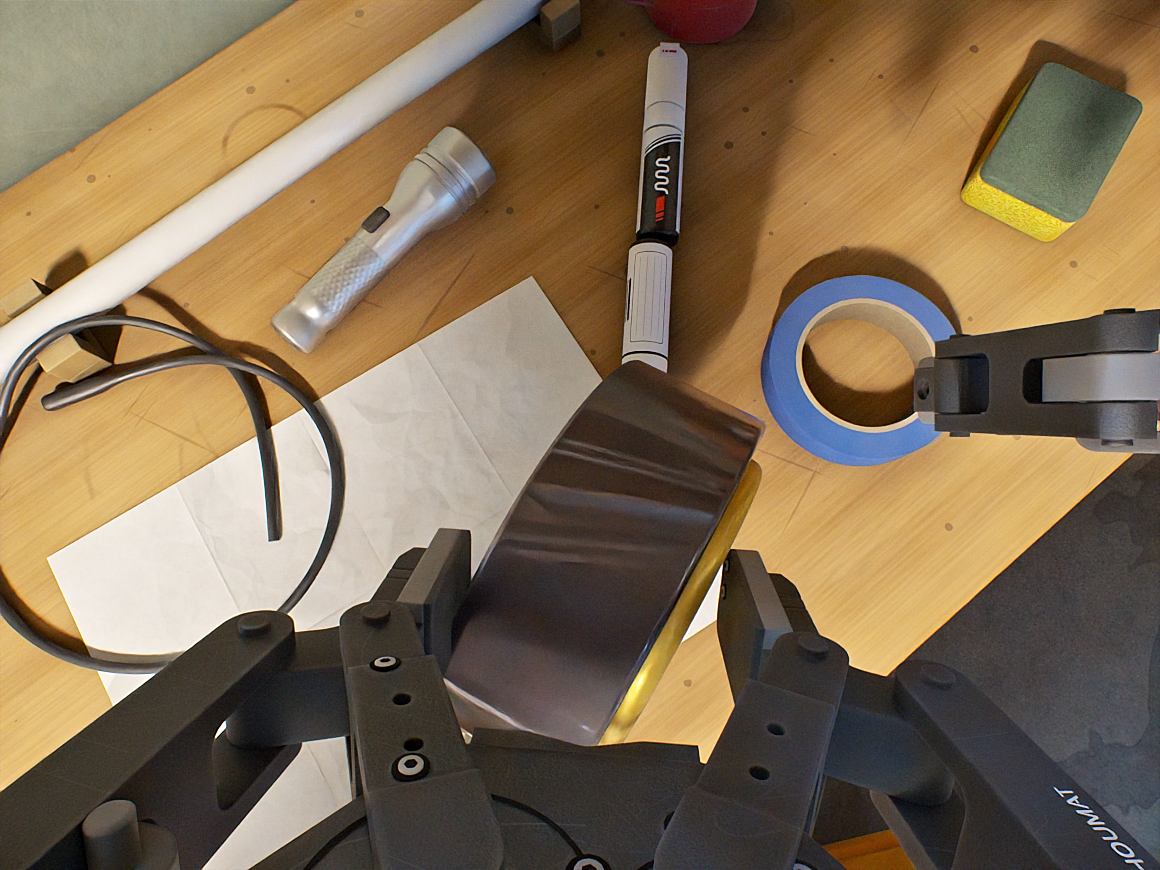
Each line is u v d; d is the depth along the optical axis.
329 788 0.393
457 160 0.431
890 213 0.463
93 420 0.446
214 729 0.100
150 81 0.494
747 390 0.439
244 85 0.498
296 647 0.121
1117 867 0.082
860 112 0.480
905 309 0.422
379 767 0.083
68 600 0.420
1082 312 0.445
